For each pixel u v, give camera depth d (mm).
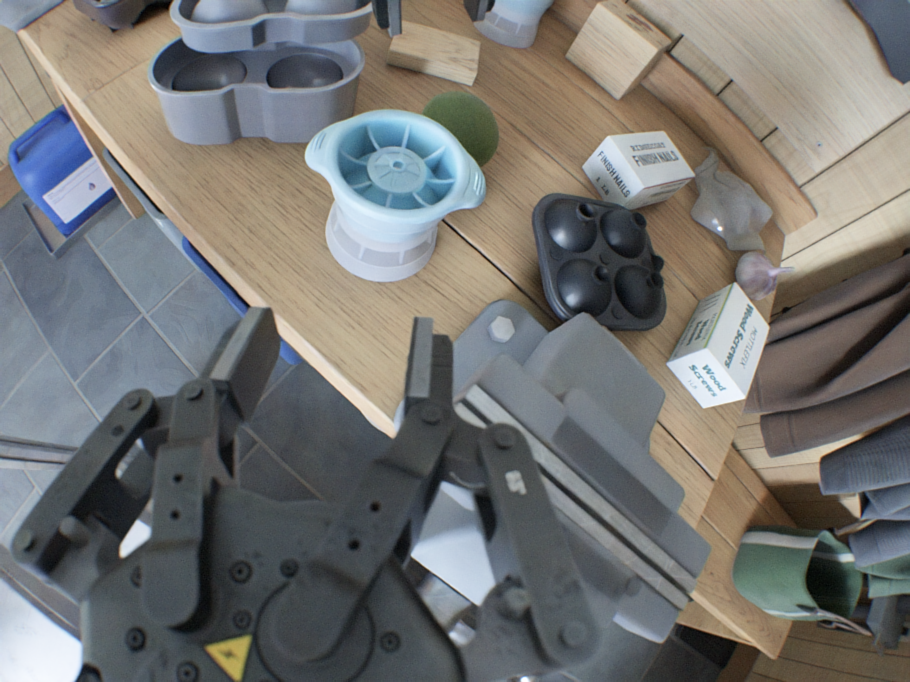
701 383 322
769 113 383
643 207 393
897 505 379
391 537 75
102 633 54
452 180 238
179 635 57
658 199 389
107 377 952
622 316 301
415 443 97
